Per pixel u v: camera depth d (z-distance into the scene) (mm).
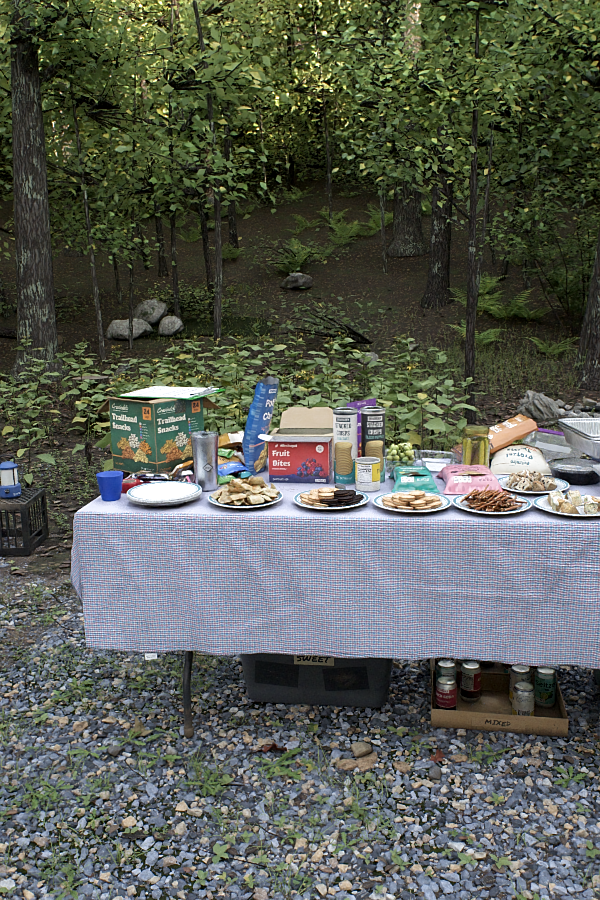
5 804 2174
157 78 18382
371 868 1900
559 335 11953
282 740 2453
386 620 2211
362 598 2206
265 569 2245
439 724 2491
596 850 1926
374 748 2394
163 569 2286
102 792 2202
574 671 2832
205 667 2909
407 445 2701
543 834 2010
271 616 2264
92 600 2332
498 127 13163
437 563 2160
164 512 2265
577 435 2562
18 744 2452
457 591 2169
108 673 2881
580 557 2097
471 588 2163
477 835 2007
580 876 1830
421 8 7176
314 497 2278
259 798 2180
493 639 2183
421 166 7041
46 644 3147
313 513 2221
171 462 2707
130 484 2477
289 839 1989
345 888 1843
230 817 2101
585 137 12847
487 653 2196
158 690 2765
